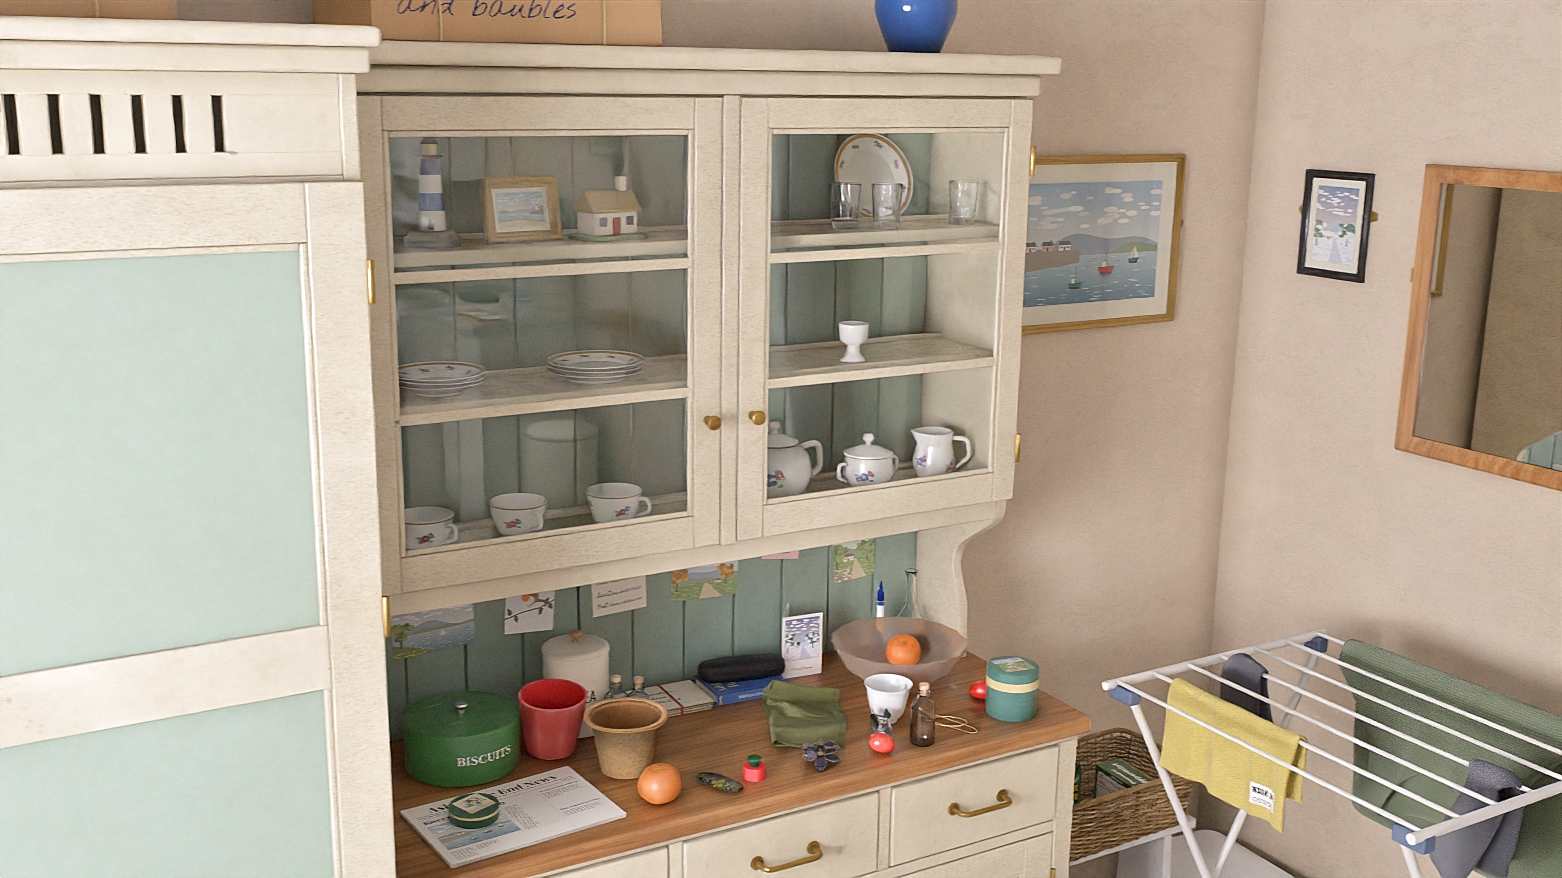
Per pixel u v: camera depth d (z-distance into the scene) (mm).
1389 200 2918
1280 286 3167
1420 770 2288
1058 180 2945
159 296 1636
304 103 1684
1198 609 3397
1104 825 2895
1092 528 3184
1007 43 2824
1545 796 2225
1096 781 3106
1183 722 2578
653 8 2151
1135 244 3078
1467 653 2872
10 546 1613
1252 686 2655
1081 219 2994
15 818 1672
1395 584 2996
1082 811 2847
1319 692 3188
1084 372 3084
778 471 2498
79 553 1649
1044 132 2909
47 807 1687
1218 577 3402
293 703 1803
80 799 1703
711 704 2610
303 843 1845
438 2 1988
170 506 1687
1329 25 2996
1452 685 2594
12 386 1583
